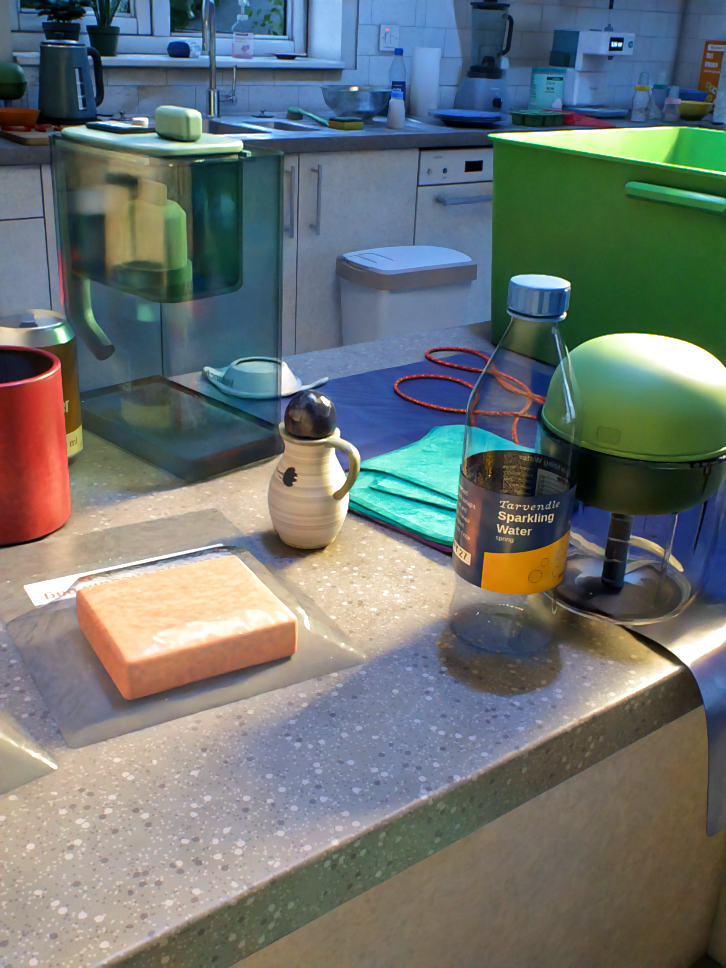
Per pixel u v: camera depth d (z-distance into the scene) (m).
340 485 0.695
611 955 1.348
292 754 0.512
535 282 0.538
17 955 0.397
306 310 3.212
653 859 1.325
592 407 0.584
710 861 1.440
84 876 0.434
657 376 0.575
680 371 0.579
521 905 1.156
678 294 0.957
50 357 0.703
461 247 3.525
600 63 4.078
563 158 1.018
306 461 0.683
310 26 3.768
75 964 0.395
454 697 0.561
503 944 1.162
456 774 0.504
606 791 1.185
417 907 1.029
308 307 3.213
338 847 0.458
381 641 0.607
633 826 1.258
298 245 3.111
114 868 0.439
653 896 1.364
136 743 0.514
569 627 0.631
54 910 0.418
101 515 0.739
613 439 0.580
